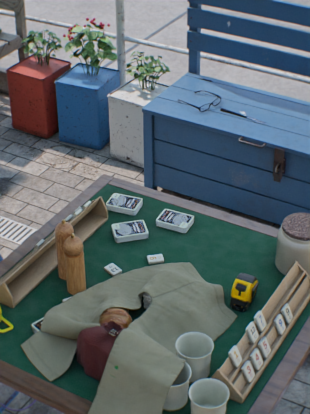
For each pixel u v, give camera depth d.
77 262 1.928
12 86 4.035
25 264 1.977
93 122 3.910
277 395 1.705
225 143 3.320
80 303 1.946
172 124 3.412
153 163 3.573
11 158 3.941
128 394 1.656
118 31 3.988
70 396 1.711
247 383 1.718
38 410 2.636
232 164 3.355
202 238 2.165
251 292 1.919
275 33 3.365
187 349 1.771
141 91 3.790
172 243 2.149
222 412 1.608
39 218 3.527
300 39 3.319
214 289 1.936
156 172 3.592
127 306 1.897
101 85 3.847
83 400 1.701
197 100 3.480
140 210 2.274
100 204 2.216
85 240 2.160
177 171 3.527
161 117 3.398
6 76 4.442
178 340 1.739
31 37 3.965
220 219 2.234
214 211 2.265
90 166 3.871
